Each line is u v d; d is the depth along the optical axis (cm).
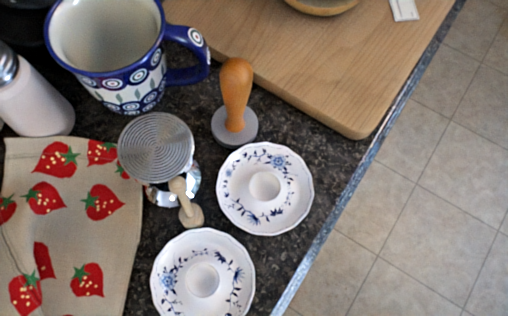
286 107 37.9
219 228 34.1
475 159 133.8
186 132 27.9
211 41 38.1
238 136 35.7
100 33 34.7
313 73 36.9
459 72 145.1
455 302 118.8
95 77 28.6
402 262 122.7
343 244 124.6
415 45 37.9
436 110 140.0
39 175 35.0
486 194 129.8
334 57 37.5
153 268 31.5
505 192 130.0
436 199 129.3
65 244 33.3
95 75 27.8
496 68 145.6
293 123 37.3
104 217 34.1
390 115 37.6
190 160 27.3
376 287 120.3
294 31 38.5
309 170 35.8
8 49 27.8
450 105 140.6
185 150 27.5
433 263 122.5
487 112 139.6
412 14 39.0
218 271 31.3
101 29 34.4
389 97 36.1
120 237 33.5
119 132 37.1
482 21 152.5
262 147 35.3
